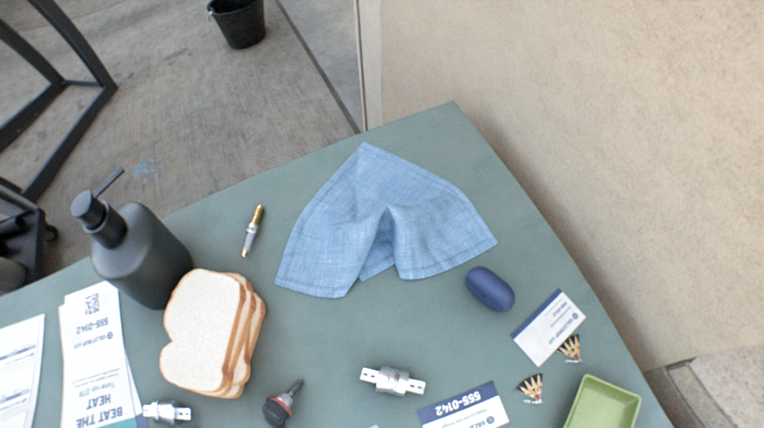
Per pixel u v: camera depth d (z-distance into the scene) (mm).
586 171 454
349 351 423
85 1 2336
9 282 998
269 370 412
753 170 242
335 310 446
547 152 515
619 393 372
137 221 371
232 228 499
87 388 385
